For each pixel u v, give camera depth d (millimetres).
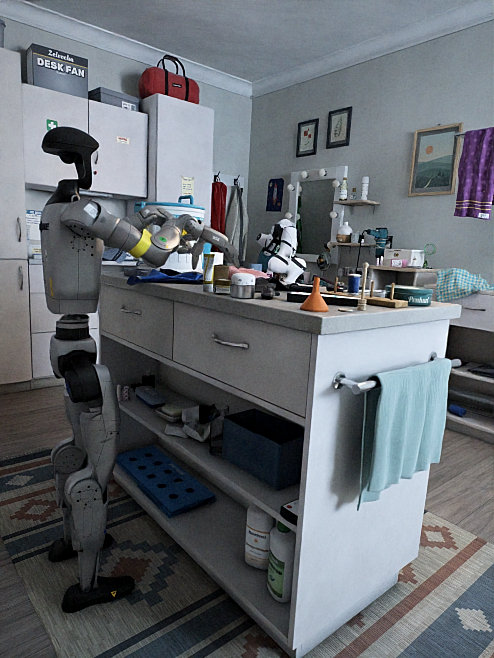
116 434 1237
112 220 1093
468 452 2474
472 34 2834
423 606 1363
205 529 1499
